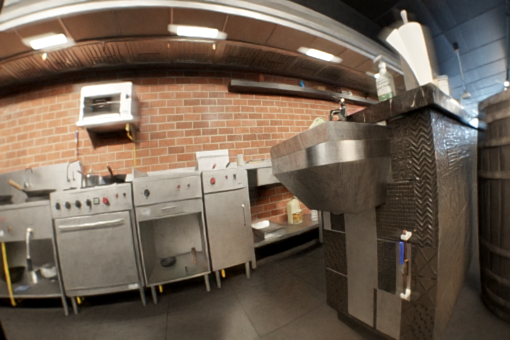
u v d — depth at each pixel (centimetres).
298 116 312.2
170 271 158.8
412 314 63.4
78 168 146.1
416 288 62.7
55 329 70.0
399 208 70.4
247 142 266.0
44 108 127.3
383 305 76.8
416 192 63.6
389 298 74.1
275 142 287.9
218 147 245.3
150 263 154.1
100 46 139.2
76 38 112.9
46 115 129.3
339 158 57.4
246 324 115.8
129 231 126.3
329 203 74.5
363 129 64.3
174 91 219.7
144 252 138.5
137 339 91.6
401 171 69.0
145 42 166.5
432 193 57.9
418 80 60.1
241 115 264.0
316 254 217.7
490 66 387.1
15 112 100.7
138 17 131.8
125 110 159.9
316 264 192.6
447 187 63.3
